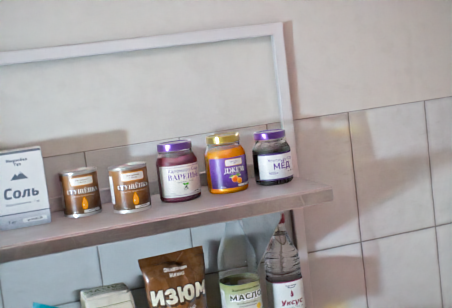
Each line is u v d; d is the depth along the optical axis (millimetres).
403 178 1782
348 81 1721
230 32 1608
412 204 1794
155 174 1595
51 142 1524
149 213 1382
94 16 1534
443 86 1799
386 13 1740
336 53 1707
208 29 1610
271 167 1514
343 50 1712
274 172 1515
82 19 1527
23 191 1390
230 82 1633
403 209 1787
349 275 1754
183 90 1602
